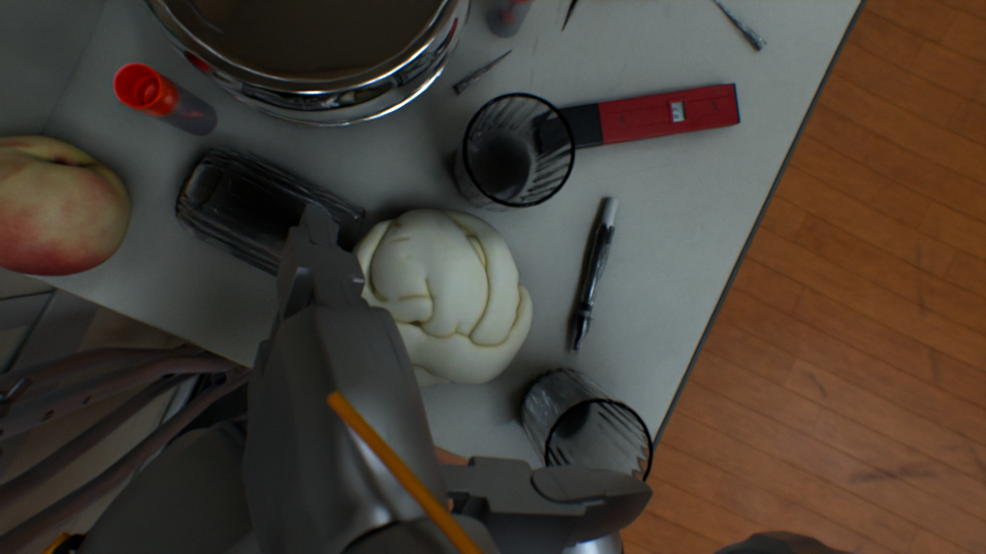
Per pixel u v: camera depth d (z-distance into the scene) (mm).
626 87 448
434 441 440
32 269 351
